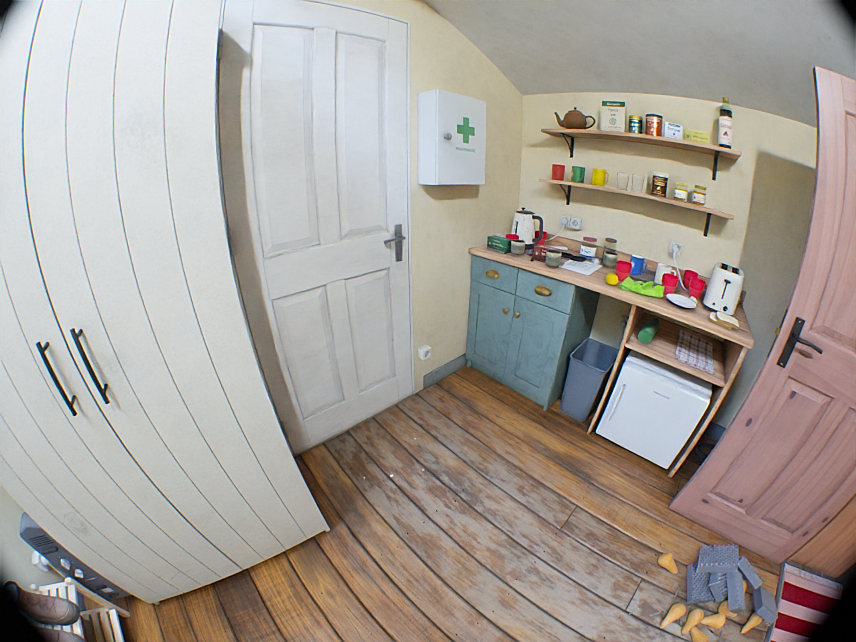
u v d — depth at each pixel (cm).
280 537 82.9
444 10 107.0
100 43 19.5
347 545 97.2
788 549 38.4
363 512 112.7
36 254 24.1
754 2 26.3
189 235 46.4
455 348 202.1
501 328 178.0
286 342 120.7
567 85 140.0
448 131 124.1
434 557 94.2
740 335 78.7
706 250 116.9
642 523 93.5
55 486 27.5
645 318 145.9
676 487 105.2
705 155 102.4
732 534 66.2
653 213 135.2
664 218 131.1
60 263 28.5
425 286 165.1
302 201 106.9
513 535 101.2
